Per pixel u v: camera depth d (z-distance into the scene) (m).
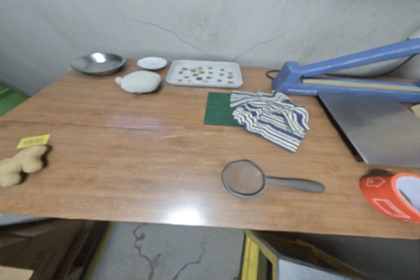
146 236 0.771
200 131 0.317
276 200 0.230
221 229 0.809
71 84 0.406
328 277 0.406
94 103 0.359
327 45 0.455
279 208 0.223
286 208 0.223
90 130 0.303
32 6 0.400
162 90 0.409
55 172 0.241
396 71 0.532
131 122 0.324
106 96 0.379
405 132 0.315
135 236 0.769
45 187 0.225
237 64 0.501
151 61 0.503
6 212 0.201
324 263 0.736
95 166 0.252
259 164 0.271
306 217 0.216
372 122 0.331
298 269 0.414
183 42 0.474
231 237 0.787
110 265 0.692
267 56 0.505
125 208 0.212
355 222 0.215
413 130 0.320
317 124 0.351
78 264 0.675
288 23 0.402
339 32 0.416
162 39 0.468
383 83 0.413
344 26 0.401
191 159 0.270
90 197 0.219
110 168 0.251
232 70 0.504
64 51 0.536
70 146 0.275
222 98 0.398
